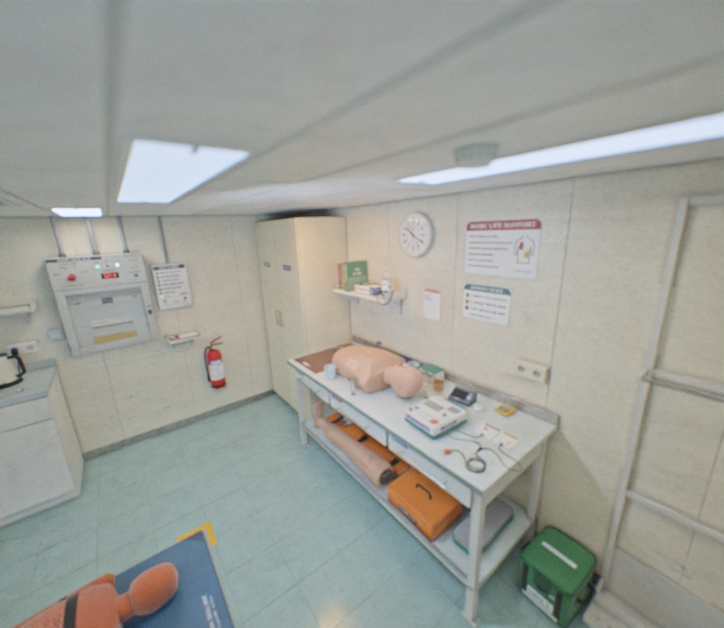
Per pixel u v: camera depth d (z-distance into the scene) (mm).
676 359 1274
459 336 2092
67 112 472
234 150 707
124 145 633
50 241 2423
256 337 3551
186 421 3261
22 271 2363
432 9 281
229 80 394
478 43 337
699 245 1167
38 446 2175
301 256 2637
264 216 3361
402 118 561
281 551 1935
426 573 1779
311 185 1351
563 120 608
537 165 1071
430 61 380
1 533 2134
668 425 1332
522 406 1813
